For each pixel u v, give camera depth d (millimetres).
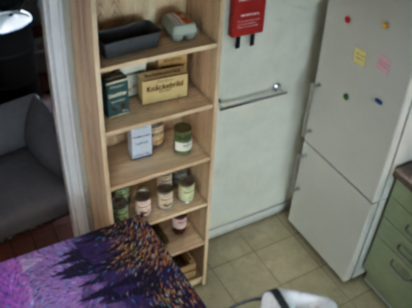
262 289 2957
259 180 3170
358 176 2595
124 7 2028
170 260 2095
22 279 1968
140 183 2642
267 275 3040
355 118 2495
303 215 3168
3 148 3013
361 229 2682
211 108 2225
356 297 2919
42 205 2812
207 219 2622
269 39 2548
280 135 3020
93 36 1728
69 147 2324
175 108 2157
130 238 2178
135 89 2197
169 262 2087
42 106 3032
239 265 3094
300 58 2732
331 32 2466
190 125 2335
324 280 3018
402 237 2538
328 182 2845
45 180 2889
